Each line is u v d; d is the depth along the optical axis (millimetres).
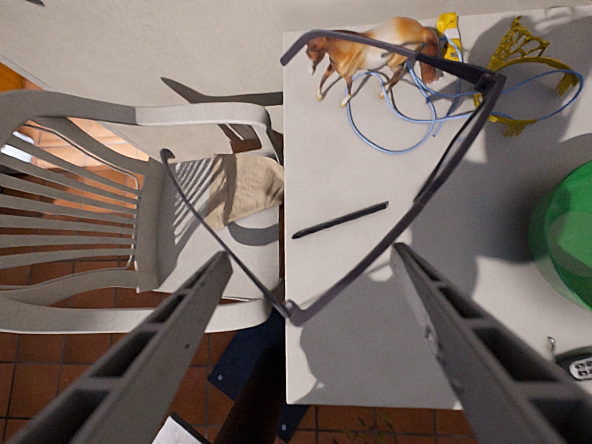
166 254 744
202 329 74
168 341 57
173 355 59
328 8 469
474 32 440
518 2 464
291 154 432
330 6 466
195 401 1055
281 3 459
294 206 417
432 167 408
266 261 721
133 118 568
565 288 301
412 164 411
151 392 51
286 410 1009
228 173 769
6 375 1142
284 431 997
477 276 375
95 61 585
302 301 391
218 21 492
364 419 991
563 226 371
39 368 1134
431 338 62
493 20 441
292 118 443
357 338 375
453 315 55
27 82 1401
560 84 399
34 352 1148
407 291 78
